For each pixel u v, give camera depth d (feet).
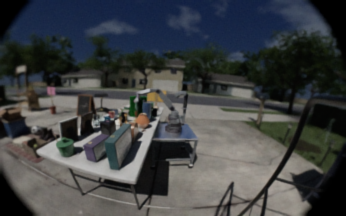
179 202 2.810
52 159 1.504
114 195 2.803
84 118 2.606
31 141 3.768
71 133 2.185
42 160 3.312
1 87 10.741
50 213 1.383
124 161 1.906
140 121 3.458
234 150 6.108
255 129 9.696
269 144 6.553
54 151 1.695
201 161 5.139
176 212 2.423
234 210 2.314
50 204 1.660
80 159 1.701
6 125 3.519
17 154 2.888
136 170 1.709
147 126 3.818
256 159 5.001
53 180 2.588
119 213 2.174
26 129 4.903
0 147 2.596
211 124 10.947
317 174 2.654
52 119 8.174
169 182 3.723
